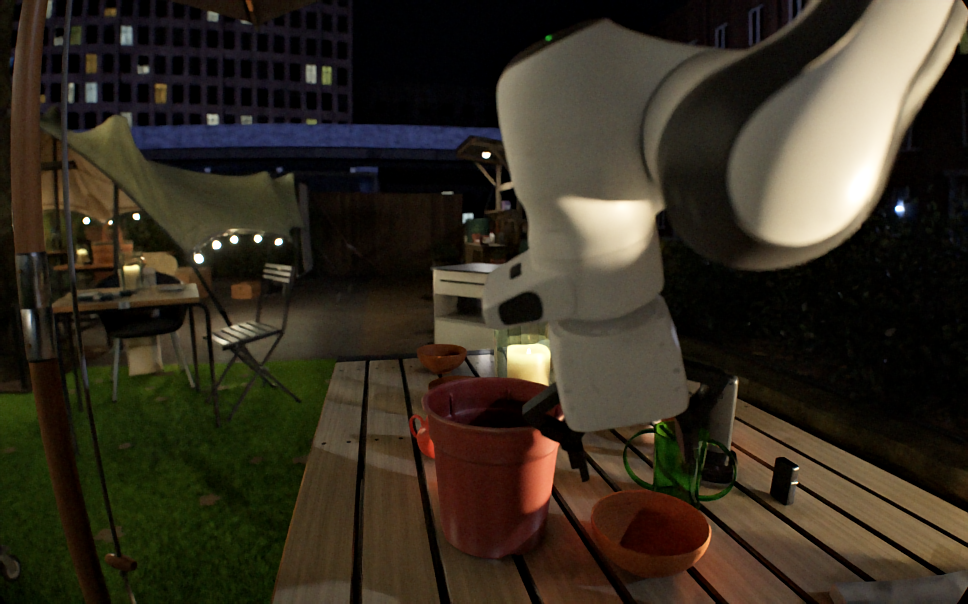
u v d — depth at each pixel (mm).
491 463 468
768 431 815
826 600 414
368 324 5354
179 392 3105
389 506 599
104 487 682
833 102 172
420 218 10451
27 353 569
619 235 296
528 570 486
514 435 461
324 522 561
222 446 2357
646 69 270
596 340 337
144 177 3882
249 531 1682
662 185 218
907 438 948
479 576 475
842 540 503
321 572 474
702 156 195
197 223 4206
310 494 621
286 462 2214
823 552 486
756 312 1727
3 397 2790
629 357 354
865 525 528
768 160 181
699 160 196
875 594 389
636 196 296
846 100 171
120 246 4707
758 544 511
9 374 3086
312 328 5126
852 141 174
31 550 1405
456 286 2509
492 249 6187
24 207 544
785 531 531
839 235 198
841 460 695
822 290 1298
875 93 170
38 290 566
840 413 1108
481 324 2444
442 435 486
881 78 169
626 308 316
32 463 2023
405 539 534
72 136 3709
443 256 10007
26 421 2466
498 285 352
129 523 1652
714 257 228
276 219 6872
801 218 188
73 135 3722
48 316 581
